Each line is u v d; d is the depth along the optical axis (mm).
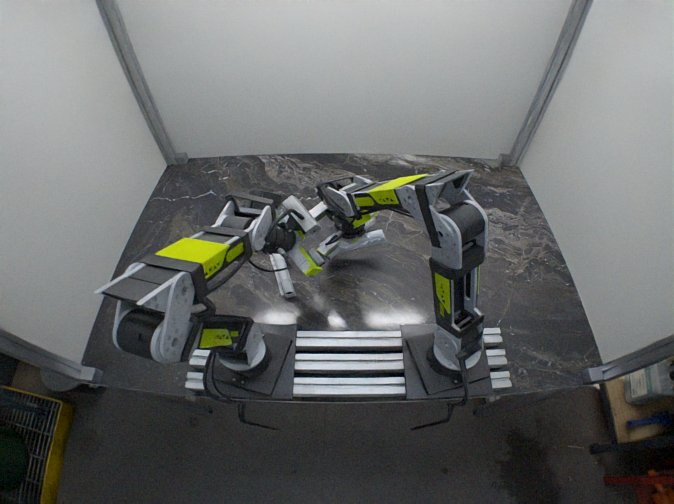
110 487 1171
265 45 823
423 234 971
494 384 672
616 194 691
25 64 465
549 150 969
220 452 1327
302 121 1071
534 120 994
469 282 540
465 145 1155
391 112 1041
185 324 354
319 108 1027
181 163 1168
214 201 1047
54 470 1133
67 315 679
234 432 1387
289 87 953
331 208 716
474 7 710
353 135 1128
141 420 1386
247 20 750
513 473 1268
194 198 1057
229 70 886
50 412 1271
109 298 826
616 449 1129
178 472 1254
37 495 1069
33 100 516
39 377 1458
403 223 995
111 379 693
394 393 665
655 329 568
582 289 836
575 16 660
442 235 438
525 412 1441
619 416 1218
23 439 1142
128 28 719
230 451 1333
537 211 1043
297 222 619
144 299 286
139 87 866
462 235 412
